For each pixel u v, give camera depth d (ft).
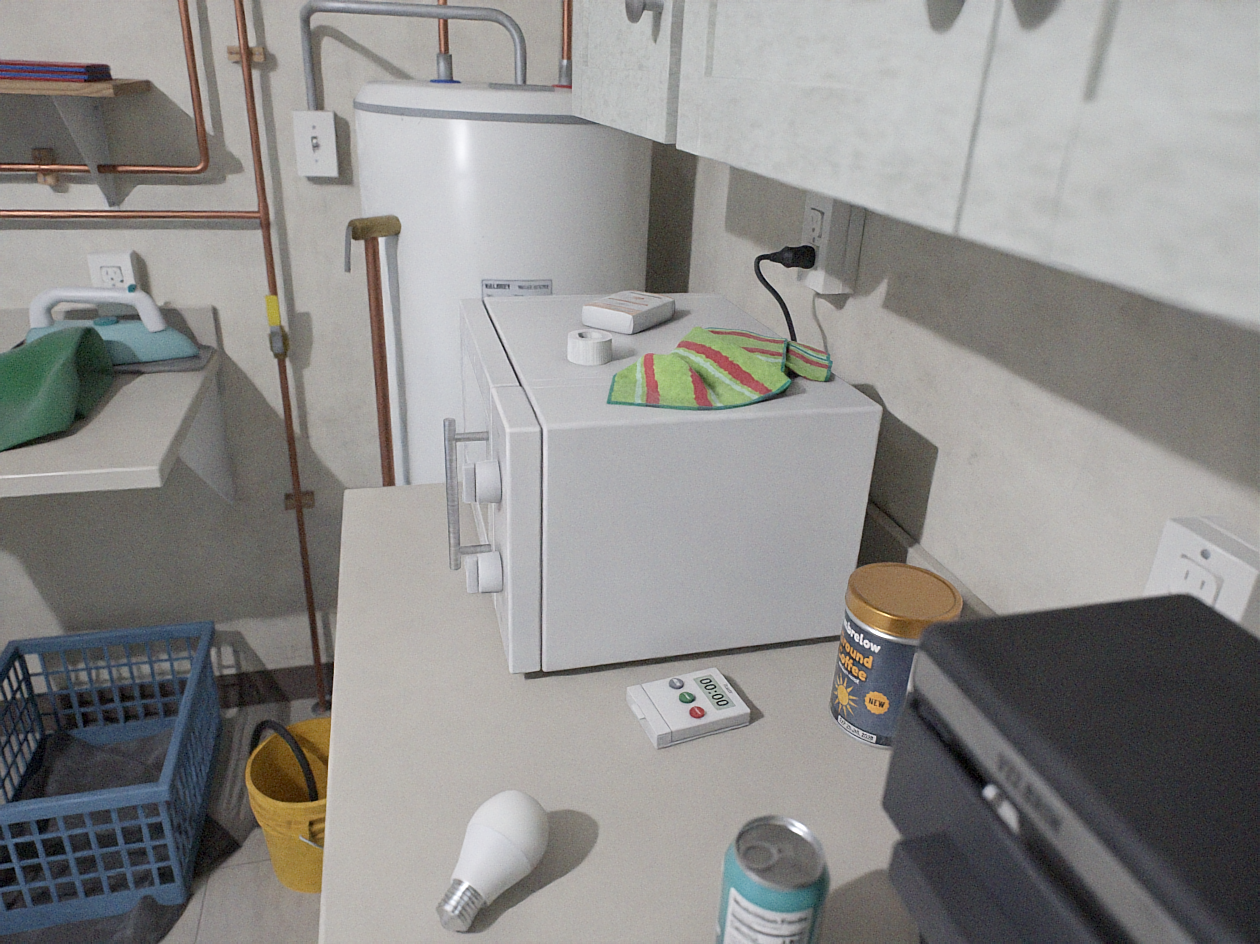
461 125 4.218
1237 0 0.853
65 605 6.451
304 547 6.560
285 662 7.095
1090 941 1.072
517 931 2.048
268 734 6.875
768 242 4.321
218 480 5.874
